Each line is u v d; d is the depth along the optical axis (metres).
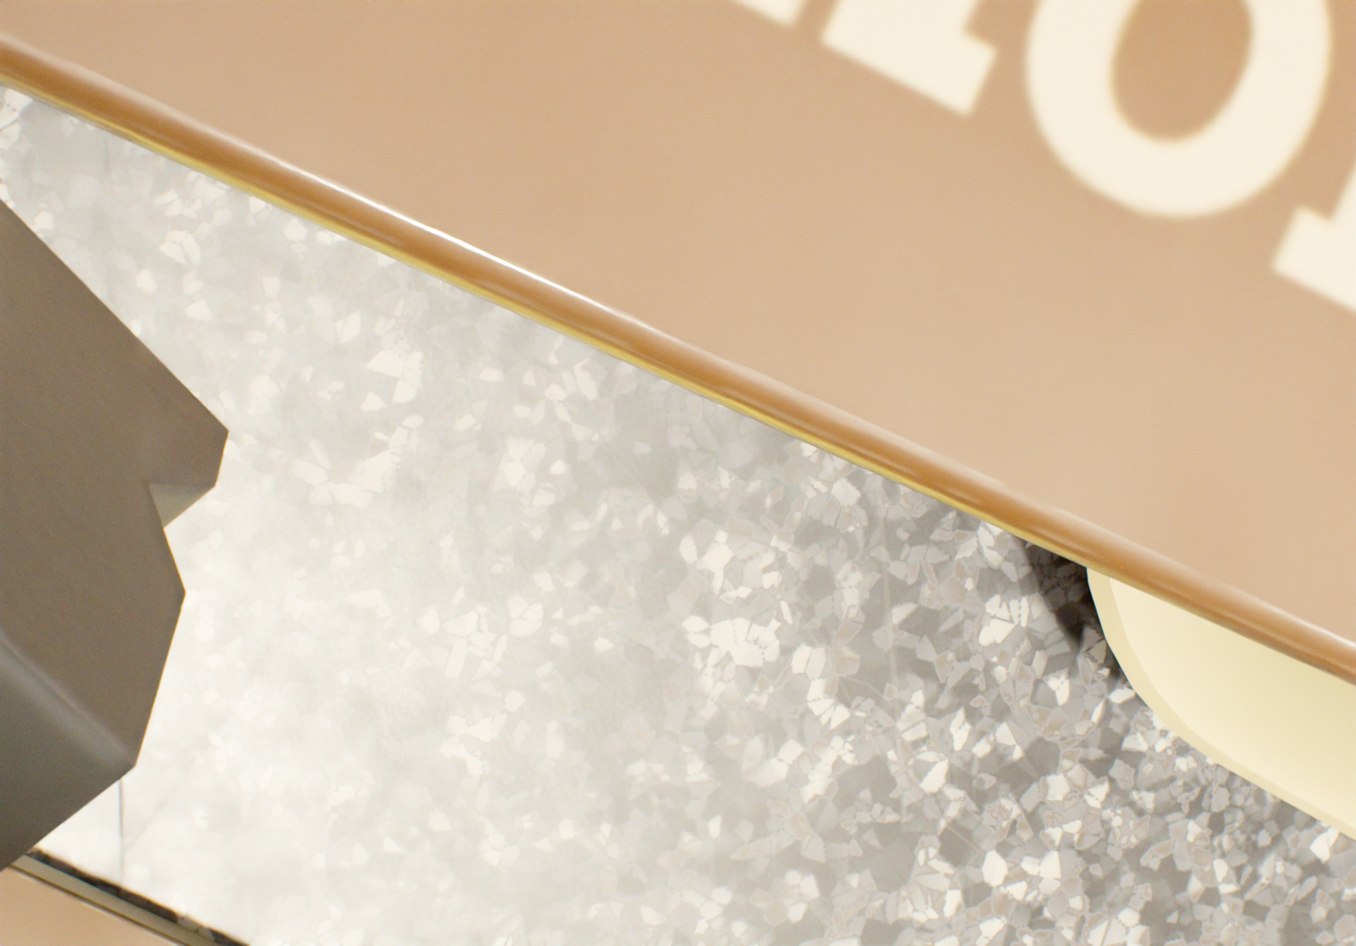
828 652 0.338
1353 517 0.097
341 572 0.318
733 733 0.336
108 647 0.061
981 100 0.091
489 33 0.086
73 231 0.303
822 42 0.089
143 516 0.065
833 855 0.342
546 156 0.087
